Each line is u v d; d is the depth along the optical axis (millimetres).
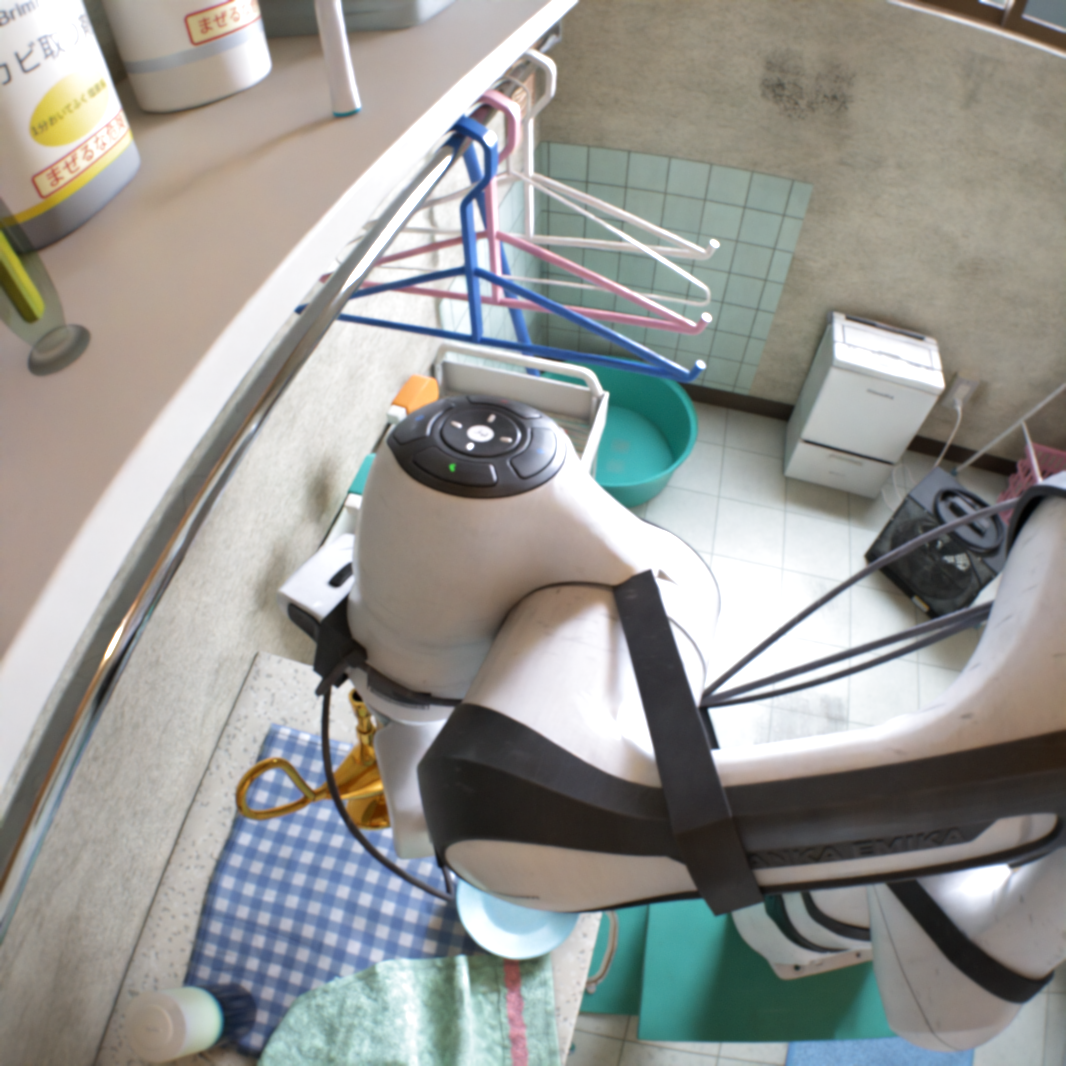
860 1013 598
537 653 242
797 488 1837
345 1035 472
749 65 1149
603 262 1686
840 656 284
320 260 205
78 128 191
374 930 553
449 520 234
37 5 152
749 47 1116
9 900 151
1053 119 1000
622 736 212
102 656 192
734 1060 1060
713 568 1693
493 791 201
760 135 1275
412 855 375
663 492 1830
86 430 148
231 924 549
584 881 200
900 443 1607
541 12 361
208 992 451
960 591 1506
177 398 154
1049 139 1038
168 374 158
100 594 140
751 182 1377
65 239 208
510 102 428
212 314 172
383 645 305
